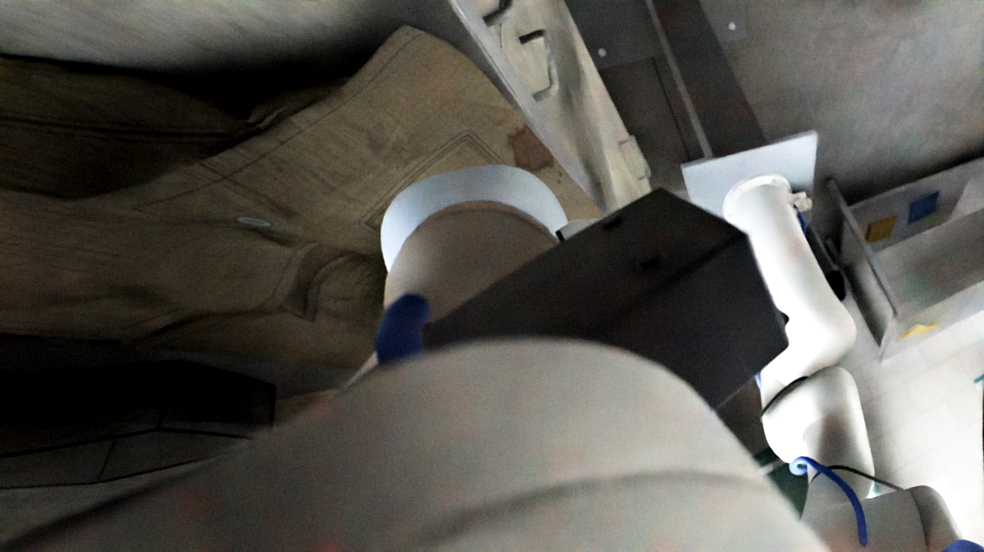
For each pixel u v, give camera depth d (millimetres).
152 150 199
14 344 259
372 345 397
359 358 397
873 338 2414
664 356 77
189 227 205
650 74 1138
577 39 813
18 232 186
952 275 2629
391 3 203
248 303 244
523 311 74
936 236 2716
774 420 545
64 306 245
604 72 1056
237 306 244
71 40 177
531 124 331
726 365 90
